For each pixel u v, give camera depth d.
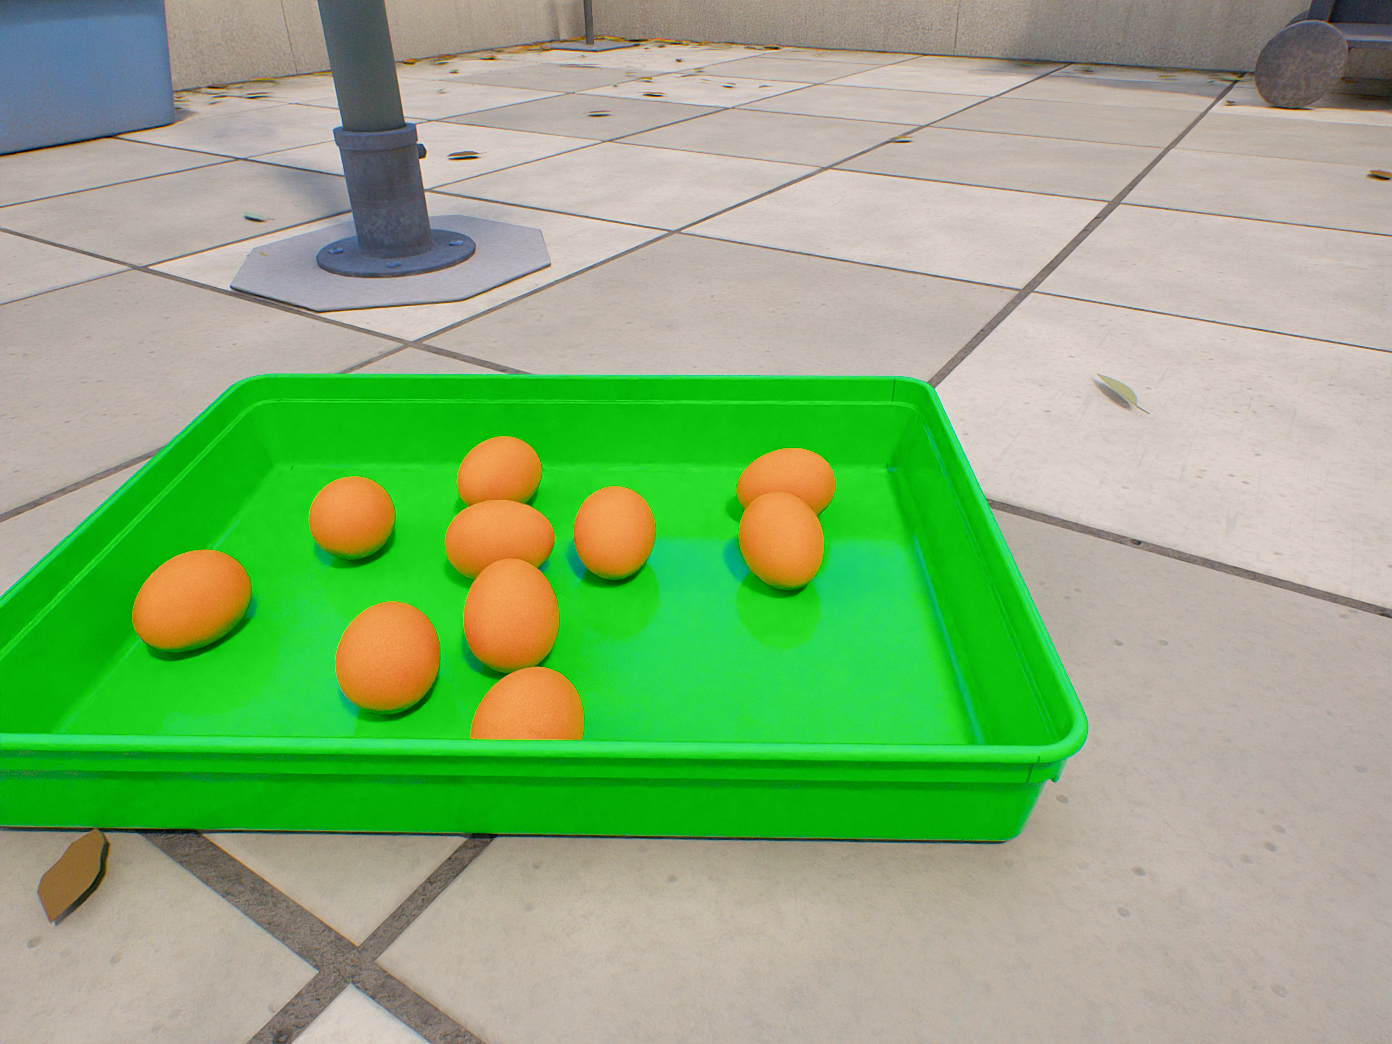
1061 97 1.926
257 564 0.500
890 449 0.578
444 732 0.394
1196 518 0.539
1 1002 0.300
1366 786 0.370
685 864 0.341
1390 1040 0.285
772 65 2.419
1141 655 0.438
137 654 0.438
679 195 1.218
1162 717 0.404
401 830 0.347
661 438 0.578
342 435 0.582
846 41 2.699
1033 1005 0.295
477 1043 0.289
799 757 0.305
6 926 0.323
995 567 0.407
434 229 1.039
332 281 0.904
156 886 0.336
